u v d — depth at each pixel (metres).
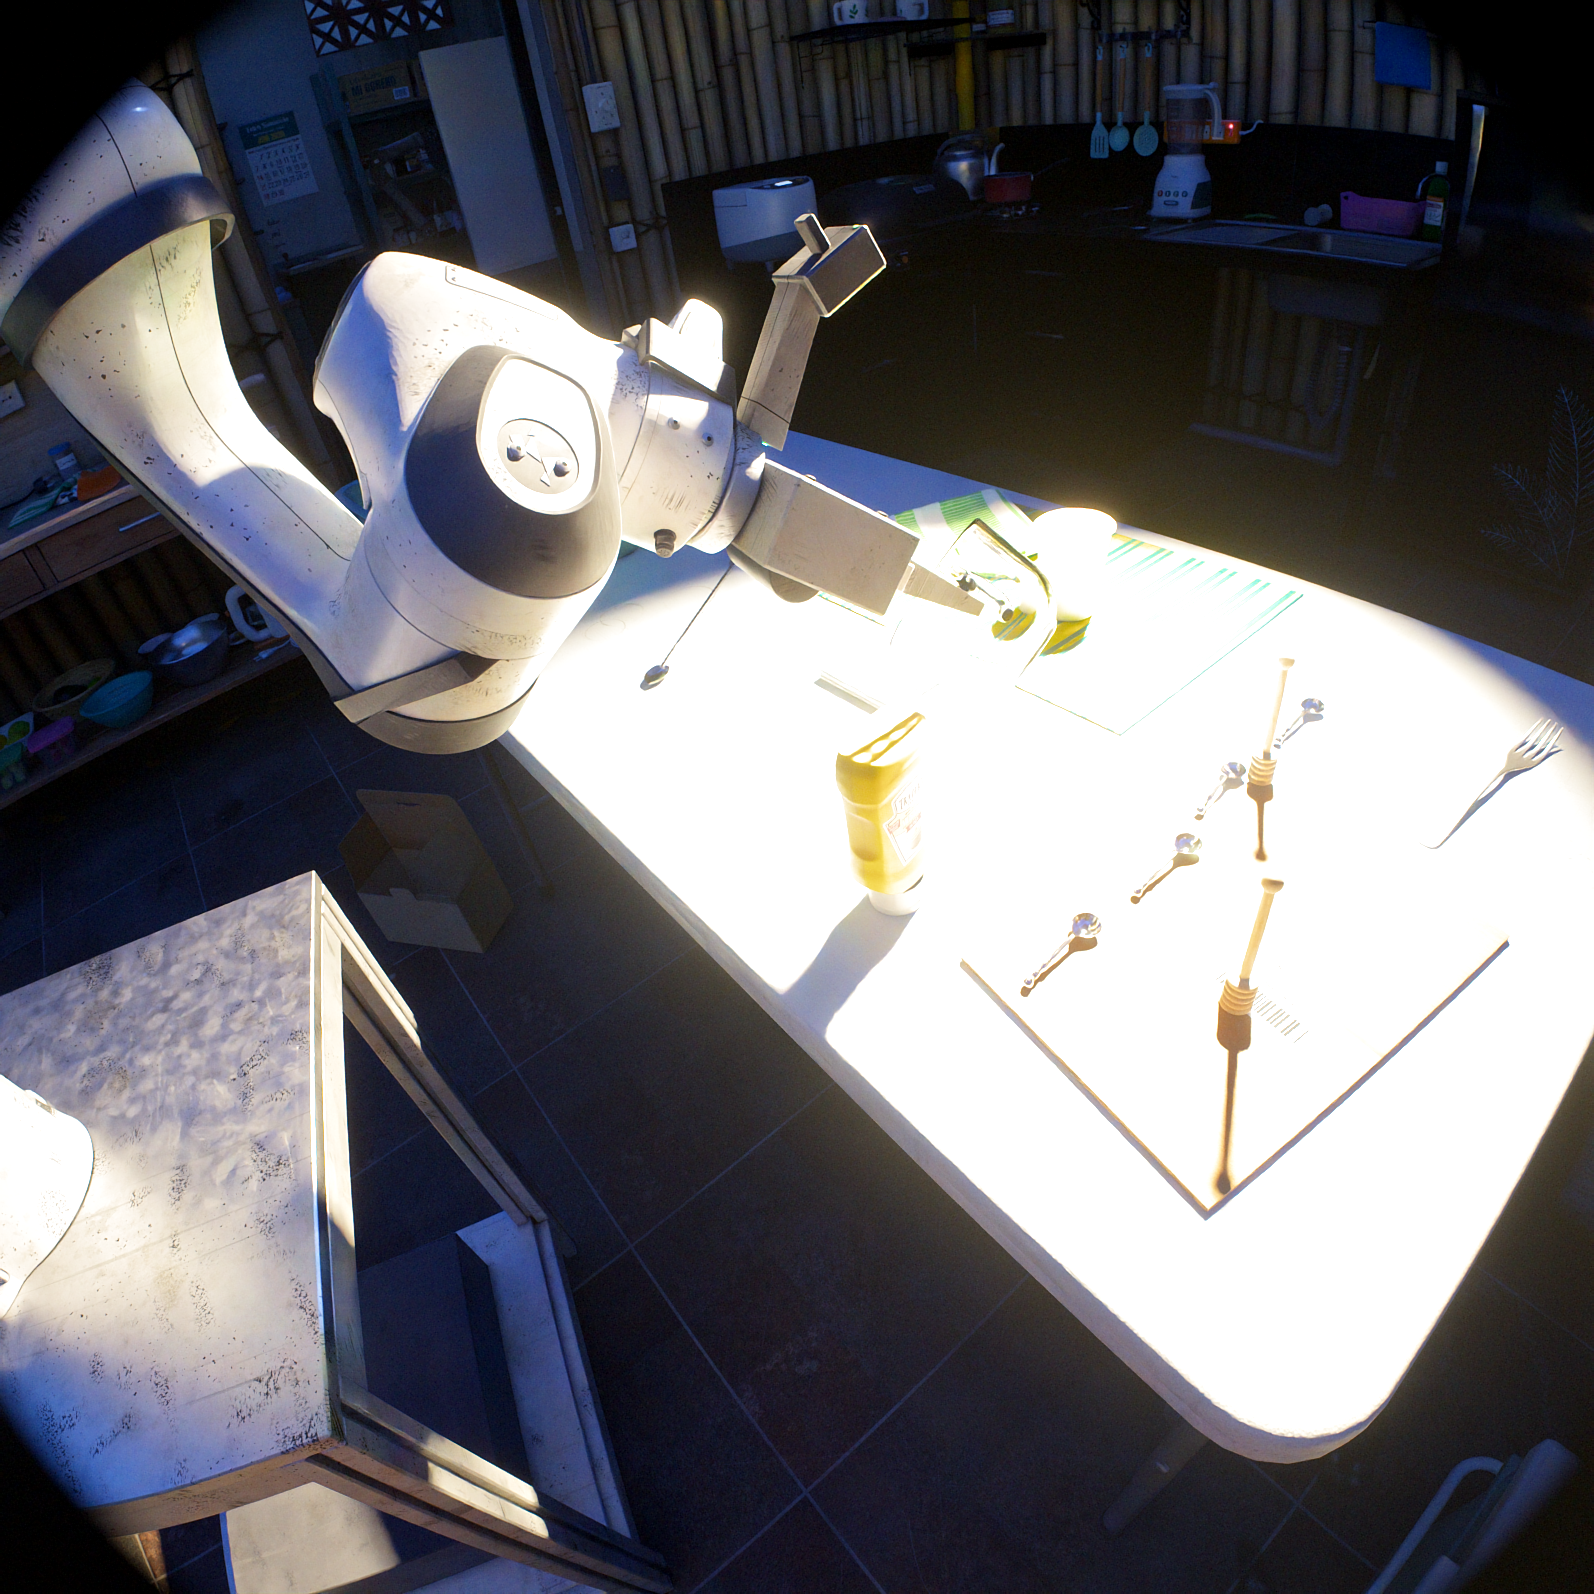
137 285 0.293
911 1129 0.499
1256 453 3.006
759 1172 1.265
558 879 1.798
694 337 0.429
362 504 1.228
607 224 2.643
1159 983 0.539
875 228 2.648
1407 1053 0.482
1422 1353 0.949
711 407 0.407
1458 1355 0.937
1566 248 1.605
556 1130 1.359
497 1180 1.029
